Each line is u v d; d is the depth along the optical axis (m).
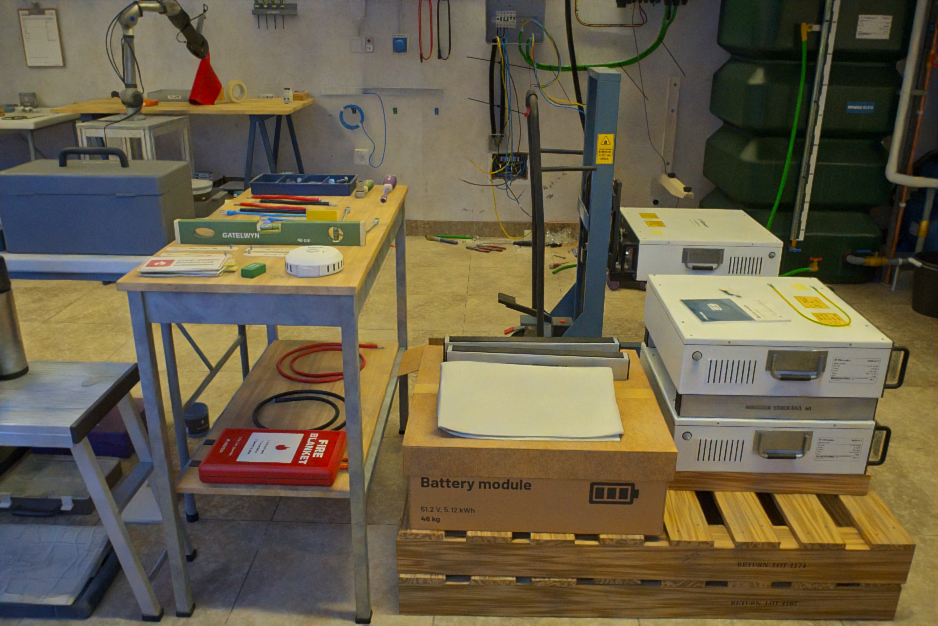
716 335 1.677
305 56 4.375
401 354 2.314
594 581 1.688
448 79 4.398
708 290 1.957
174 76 4.431
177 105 4.018
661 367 1.990
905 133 4.427
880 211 4.590
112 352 3.043
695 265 2.446
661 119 4.442
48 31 4.343
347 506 2.105
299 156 4.471
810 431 1.733
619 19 4.260
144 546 1.931
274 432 1.756
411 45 4.339
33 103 4.399
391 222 1.880
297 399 1.988
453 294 3.726
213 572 1.845
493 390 1.702
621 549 1.651
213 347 3.101
